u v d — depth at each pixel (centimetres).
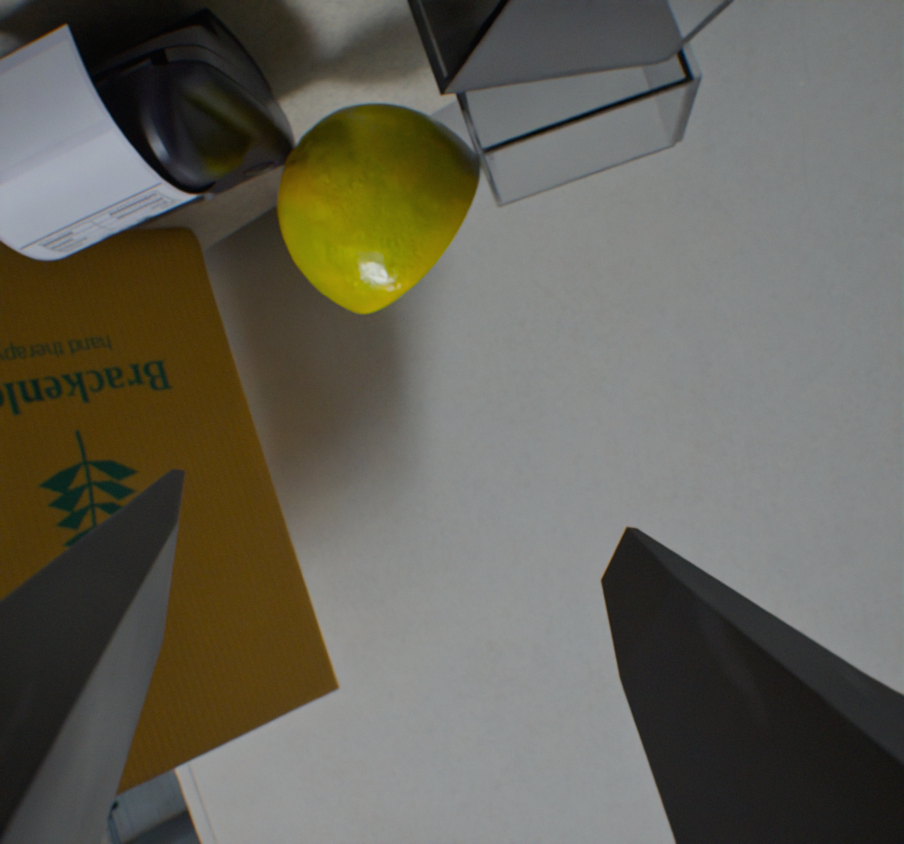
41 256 32.4
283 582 51.2
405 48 40.6
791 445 44.9
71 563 8.6
